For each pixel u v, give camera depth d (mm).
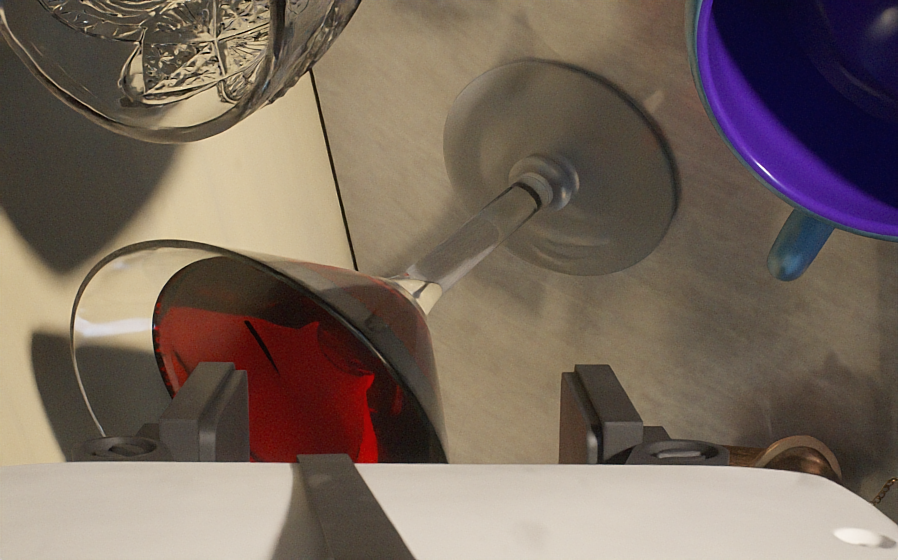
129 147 411
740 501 136
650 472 150
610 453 190
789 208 406
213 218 445
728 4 351
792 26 365
